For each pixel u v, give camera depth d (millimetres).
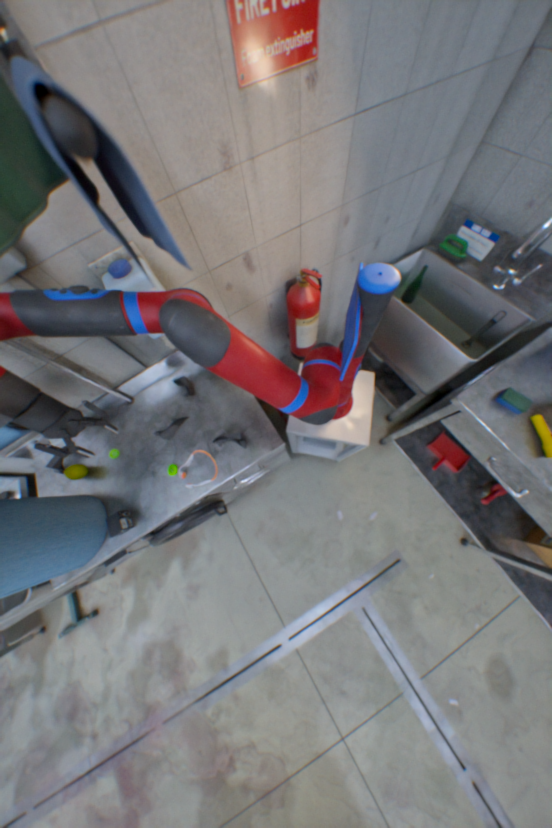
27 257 405
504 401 690
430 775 958
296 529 1432
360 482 1487
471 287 958
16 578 463
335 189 632
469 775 942
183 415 815
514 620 1125
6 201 222
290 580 1331
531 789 899
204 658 1234
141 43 289
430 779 953
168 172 419
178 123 372
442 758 974
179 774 1059
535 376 728
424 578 1250
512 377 736
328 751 1032
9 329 334
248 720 1111
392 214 833
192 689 1186
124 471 765
